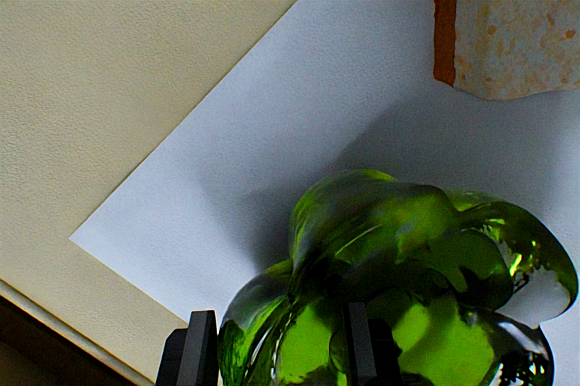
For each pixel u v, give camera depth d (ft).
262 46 0.779
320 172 0.856
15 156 0.747
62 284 0.817
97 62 0.739
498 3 0.718
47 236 0.788
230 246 0.854
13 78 0.720
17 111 0.732
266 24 0.780
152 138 0.785
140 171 0.786
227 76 0.779
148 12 0.737
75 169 0.771
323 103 0.825
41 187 0.767
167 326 0.876
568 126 0.947
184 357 0.679
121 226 0.802
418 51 0.840
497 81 0.750
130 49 0.745
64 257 0.803
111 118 0.764
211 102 0.783
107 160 0.779
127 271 0.824
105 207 0.788
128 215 0.800
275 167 0.835
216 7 0.757
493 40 0.735
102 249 0.805
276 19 0.781
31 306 0.832
